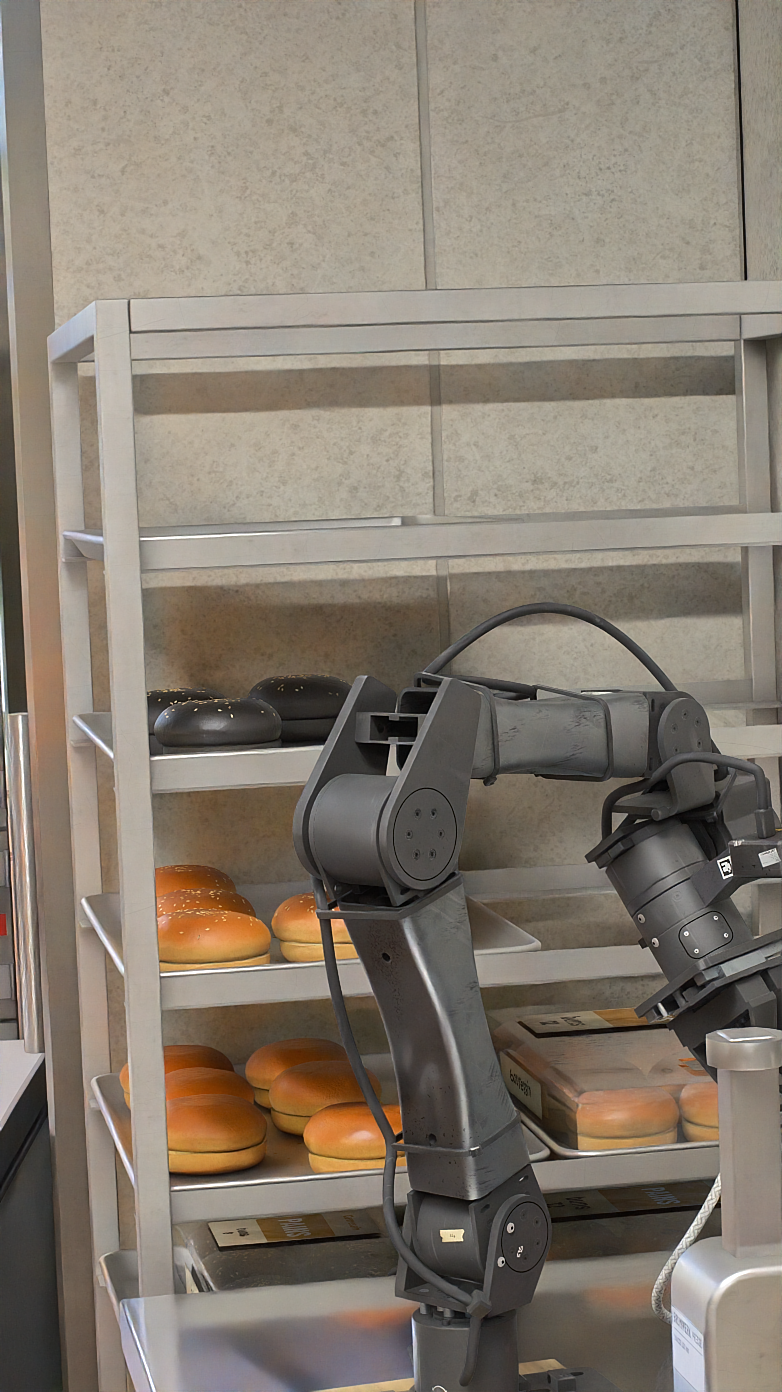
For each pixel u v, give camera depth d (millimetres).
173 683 2784
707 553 2870
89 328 2227
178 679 2784
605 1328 2029
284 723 2540
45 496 2748
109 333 2172
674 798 1892
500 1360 1784
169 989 2237
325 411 2792
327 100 2772
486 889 2766
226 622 2789
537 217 2816
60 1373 3341
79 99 2730
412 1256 1769
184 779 2228
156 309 2177
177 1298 2146
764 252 2795
